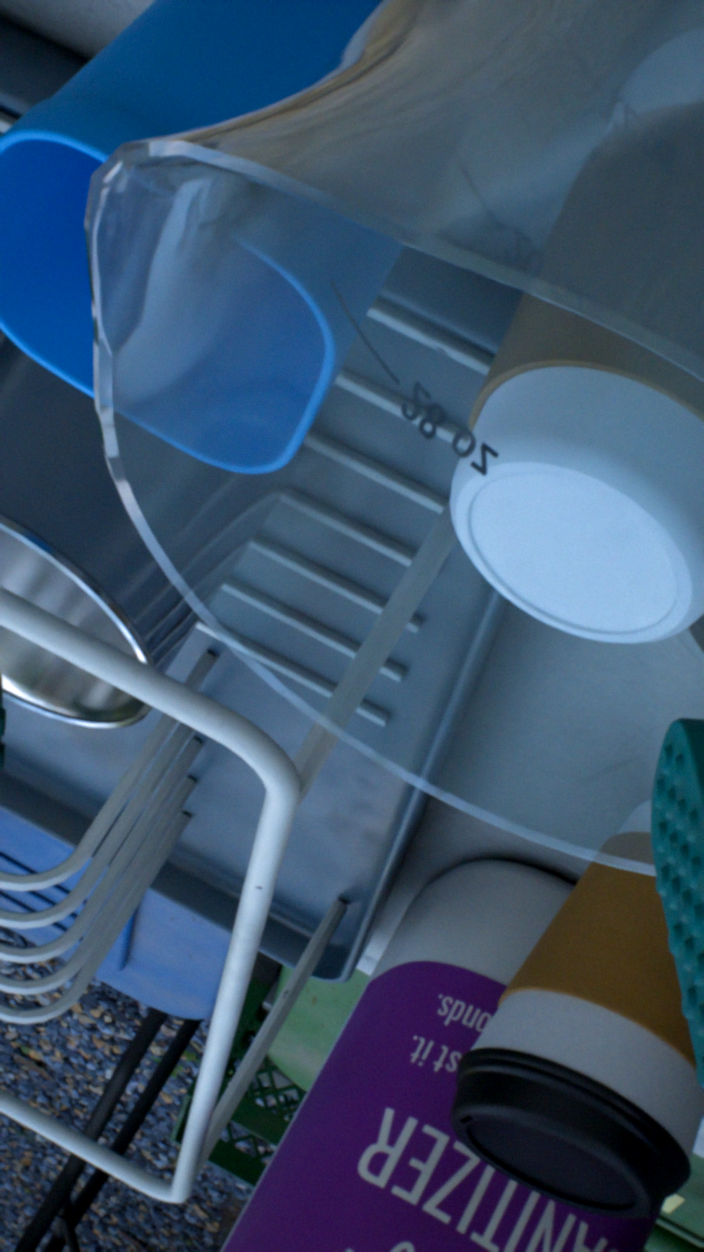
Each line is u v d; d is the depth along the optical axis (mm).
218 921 777
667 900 199
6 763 795
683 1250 1151
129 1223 4968
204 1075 571
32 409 474
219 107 318
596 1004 534
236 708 665
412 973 646
